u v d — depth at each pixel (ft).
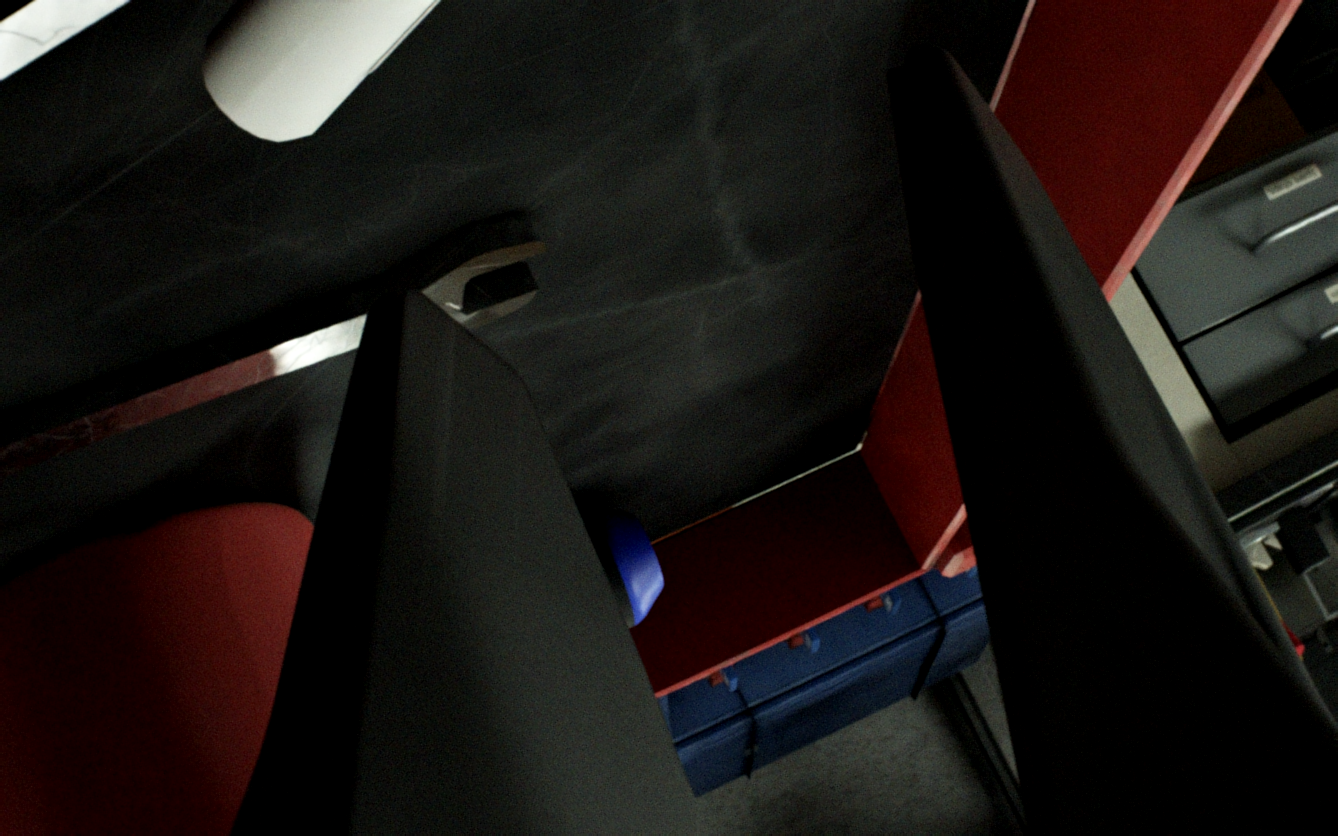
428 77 0.714
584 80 0.778
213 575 0.979
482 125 0.772
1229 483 5.477
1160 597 0.217
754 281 1.119
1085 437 0.236
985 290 0.259
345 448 0.320
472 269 0.858
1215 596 0.214
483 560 0.328
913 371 1.404
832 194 1.045
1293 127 7.022
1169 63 0.810
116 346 0.792
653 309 1.081
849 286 1.217
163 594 0.959
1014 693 0.223
